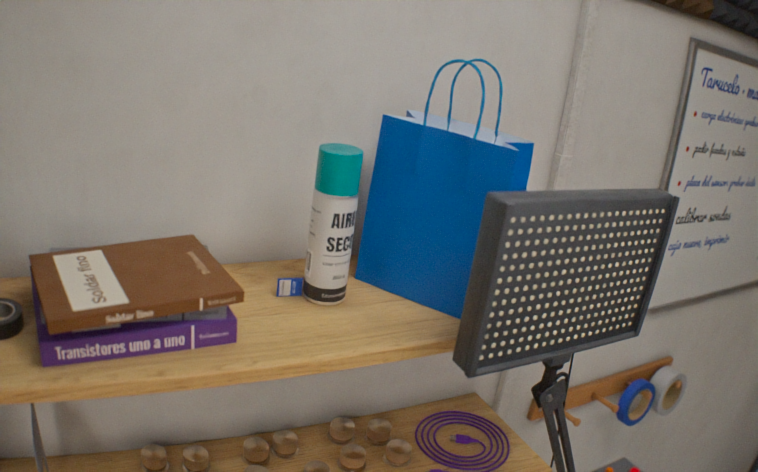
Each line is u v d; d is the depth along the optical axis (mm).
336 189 724
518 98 961
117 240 760
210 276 669
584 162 1079
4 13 589
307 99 809
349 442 989
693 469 1952
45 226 707
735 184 1343
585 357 1303
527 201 626
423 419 1070
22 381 531
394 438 1018
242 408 946
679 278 1358
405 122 775
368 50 821
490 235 629
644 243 746
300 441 977
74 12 631
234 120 775
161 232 785
